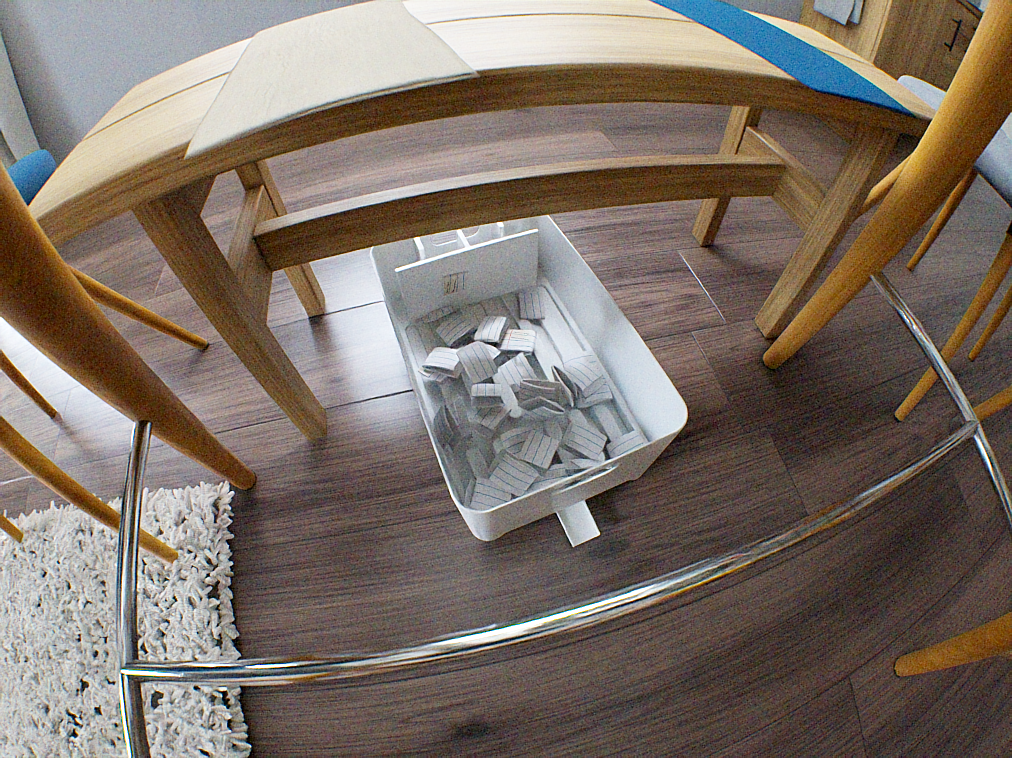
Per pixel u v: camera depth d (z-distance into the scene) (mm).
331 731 402
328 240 483
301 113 211
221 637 449
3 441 292
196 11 845
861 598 435
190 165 230
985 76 110
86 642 412
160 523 514
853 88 264
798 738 354
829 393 607
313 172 997
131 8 732
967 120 147
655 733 388
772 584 466
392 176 955
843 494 517
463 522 537
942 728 290
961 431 239
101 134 277
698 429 589
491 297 676
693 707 399
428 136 1057
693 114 1134
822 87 249
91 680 381
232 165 241
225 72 303
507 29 290
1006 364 614
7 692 328
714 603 463
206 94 270
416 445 595
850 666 389
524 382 549
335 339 700
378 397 638
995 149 268
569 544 517
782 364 640
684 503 534
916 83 362
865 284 362
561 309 659
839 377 622
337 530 535
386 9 363
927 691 334
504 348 603
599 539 518
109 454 598
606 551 509
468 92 244
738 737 371
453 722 410
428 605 484
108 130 278
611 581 489
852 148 384
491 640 202
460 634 207
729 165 501
